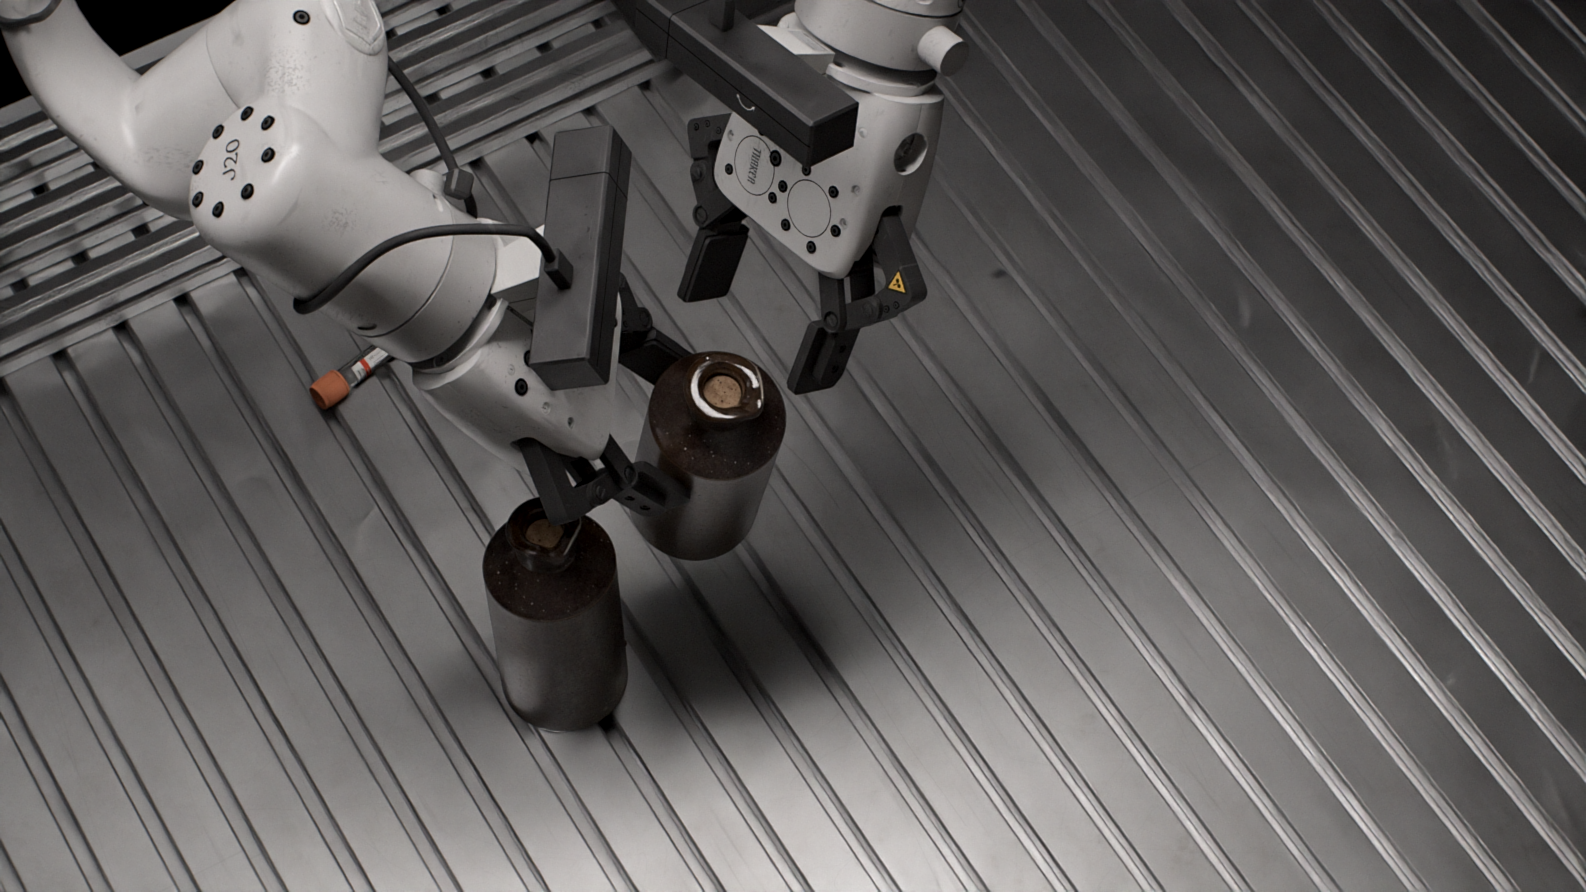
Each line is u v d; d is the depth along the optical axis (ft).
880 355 6.144
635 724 5.706
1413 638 5.776
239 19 4.760
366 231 4.676
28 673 5.786
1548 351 6.127
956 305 6.210
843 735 5.686
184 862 5.573
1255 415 6.052
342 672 5.775
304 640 5.860
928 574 5.899
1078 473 5.986
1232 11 6.611
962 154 6.414
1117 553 5.887
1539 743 5.654
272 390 6.123
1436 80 6.499
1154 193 6.351
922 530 5.922
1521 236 6.276
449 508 5.967
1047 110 6.479
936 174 6.437
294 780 5.700
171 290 6.222
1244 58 6.540
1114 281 6.232
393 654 5.840
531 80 6.429
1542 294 6.197
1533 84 6.489
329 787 5.646
